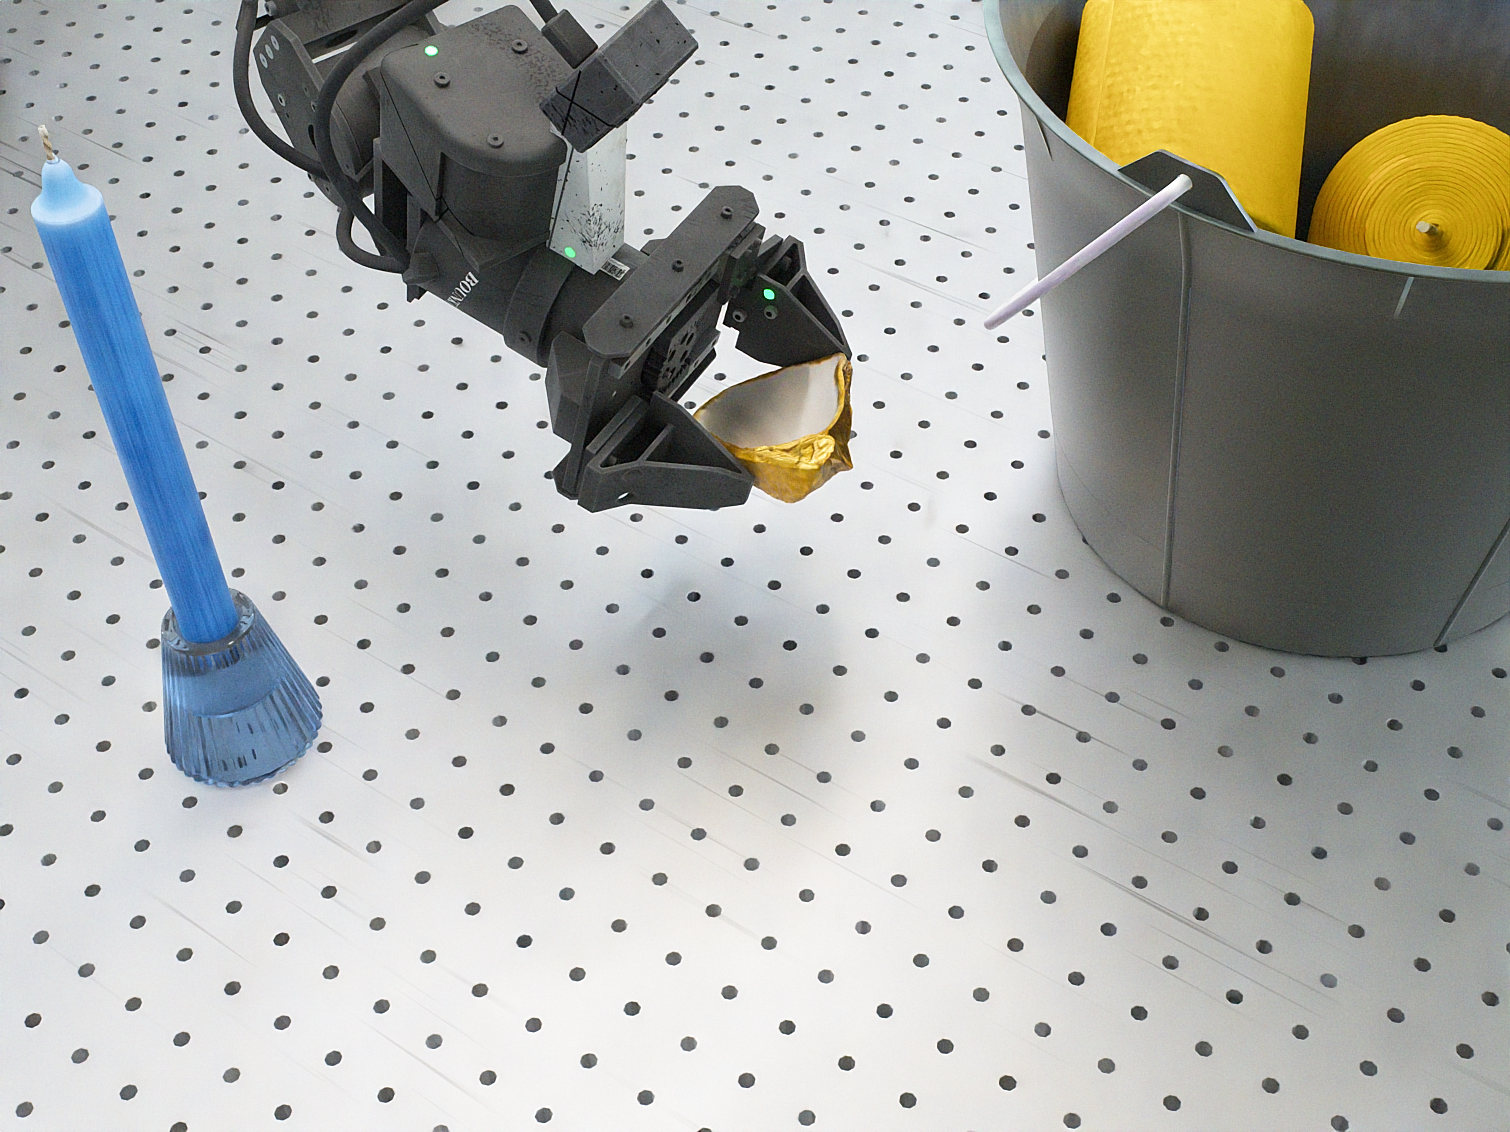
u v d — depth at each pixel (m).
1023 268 0.983
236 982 0.697
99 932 0.712
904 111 1.087
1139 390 0.721
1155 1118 0.650
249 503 0.872
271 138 0.739
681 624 0.814
